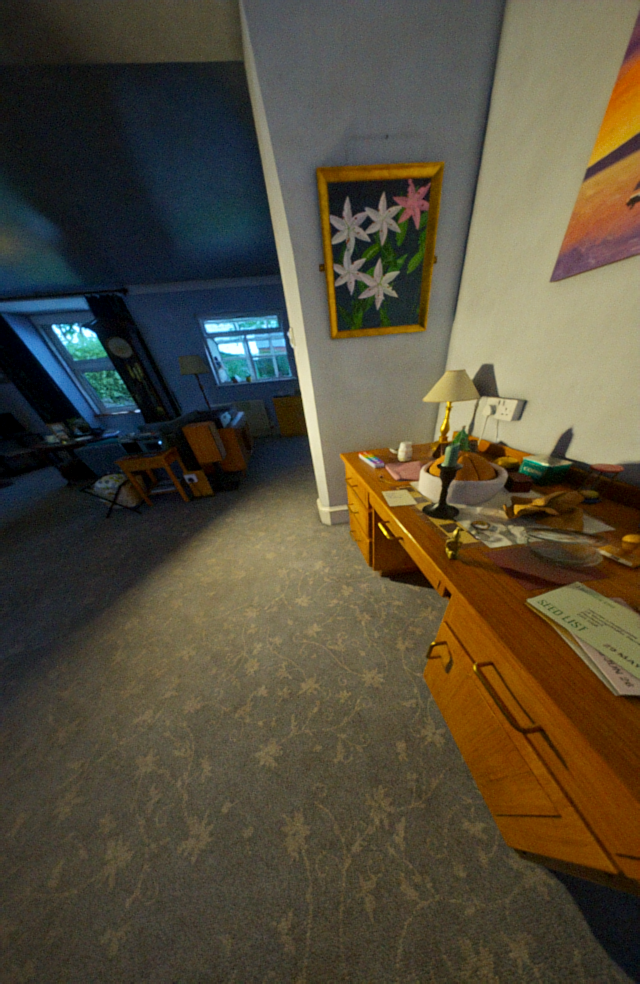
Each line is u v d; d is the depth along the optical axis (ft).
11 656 3.779
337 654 3.393
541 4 2.129
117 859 2.067
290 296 3.547
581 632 1.264
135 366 11.844
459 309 3.734
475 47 2.490
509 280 2.915
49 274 9.185
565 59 2.063
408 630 3.609
